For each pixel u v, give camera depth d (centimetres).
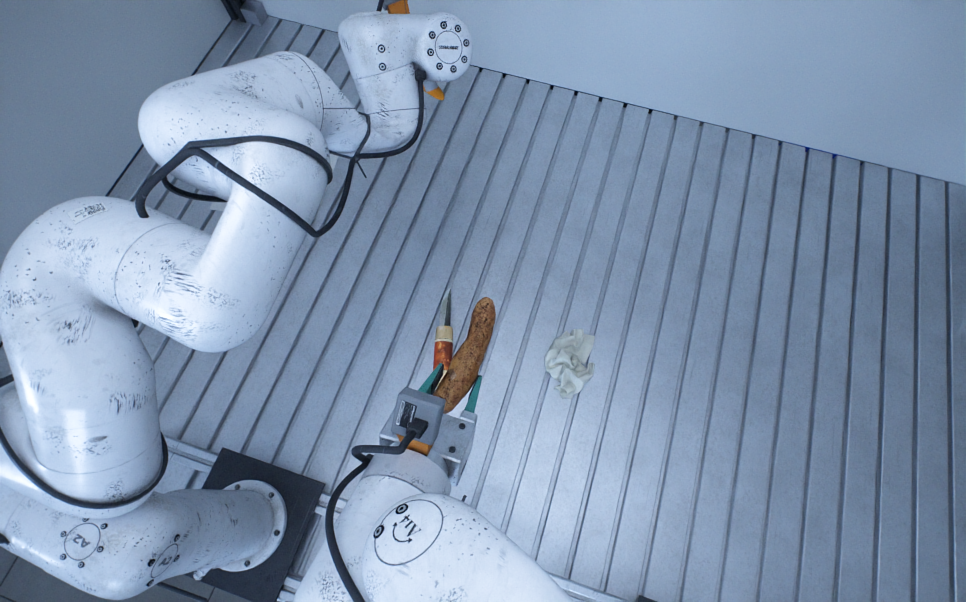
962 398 84.2
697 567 74.9
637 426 83.7
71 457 37.7
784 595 73.6
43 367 34.2
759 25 84.0
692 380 85.3
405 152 102.7
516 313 89.8
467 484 79.2
